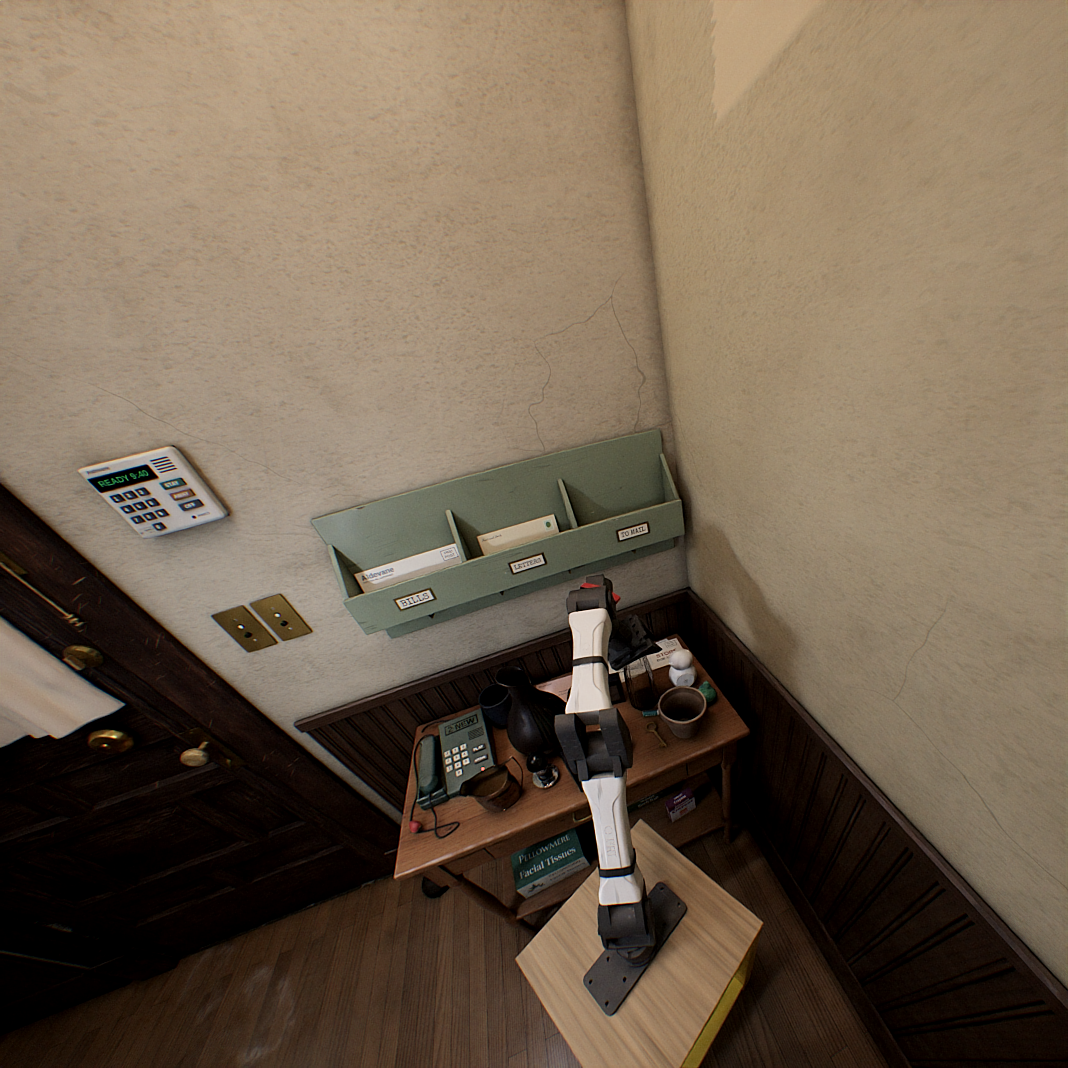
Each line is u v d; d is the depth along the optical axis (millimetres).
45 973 1029
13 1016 1061
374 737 1033
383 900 1337
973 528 335
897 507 406
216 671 792
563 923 633
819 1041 908
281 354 577
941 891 513
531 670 1116
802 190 368
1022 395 266
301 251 525
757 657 884
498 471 799
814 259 387
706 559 978
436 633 954
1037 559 293
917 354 327
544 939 617
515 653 1055
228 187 464
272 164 469
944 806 473
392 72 464
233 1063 993
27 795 770
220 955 1231
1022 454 279
